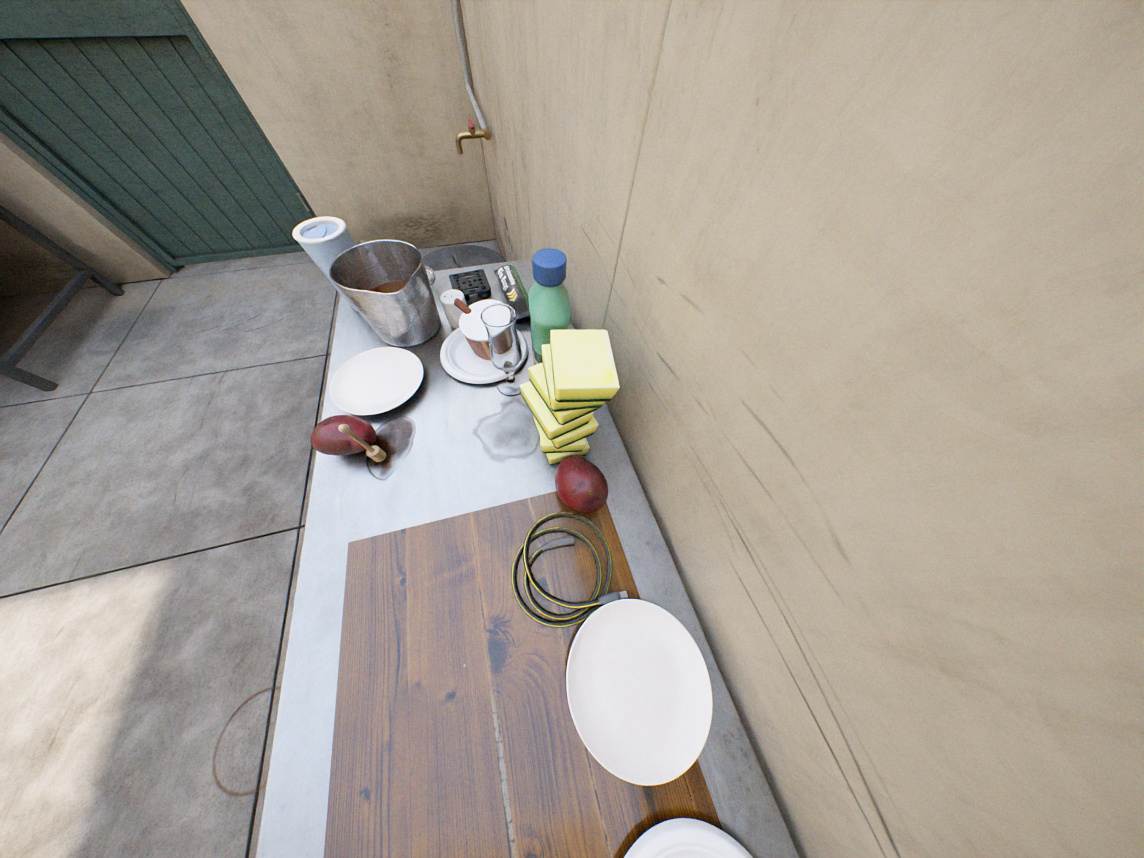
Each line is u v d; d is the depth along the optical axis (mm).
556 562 423
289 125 1594
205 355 1696
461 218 2176
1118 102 88
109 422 1466
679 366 332
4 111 1391
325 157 1732
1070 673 119
